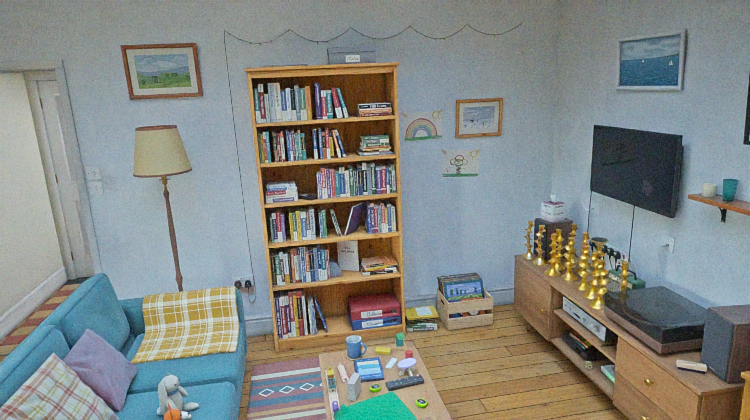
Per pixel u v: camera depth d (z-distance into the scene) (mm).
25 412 1765
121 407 2267
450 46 3557
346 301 3834
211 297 3051
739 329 1990
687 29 2509
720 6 2311
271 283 3392
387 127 3569
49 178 4839
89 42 3146
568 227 3480
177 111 3332
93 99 3225
